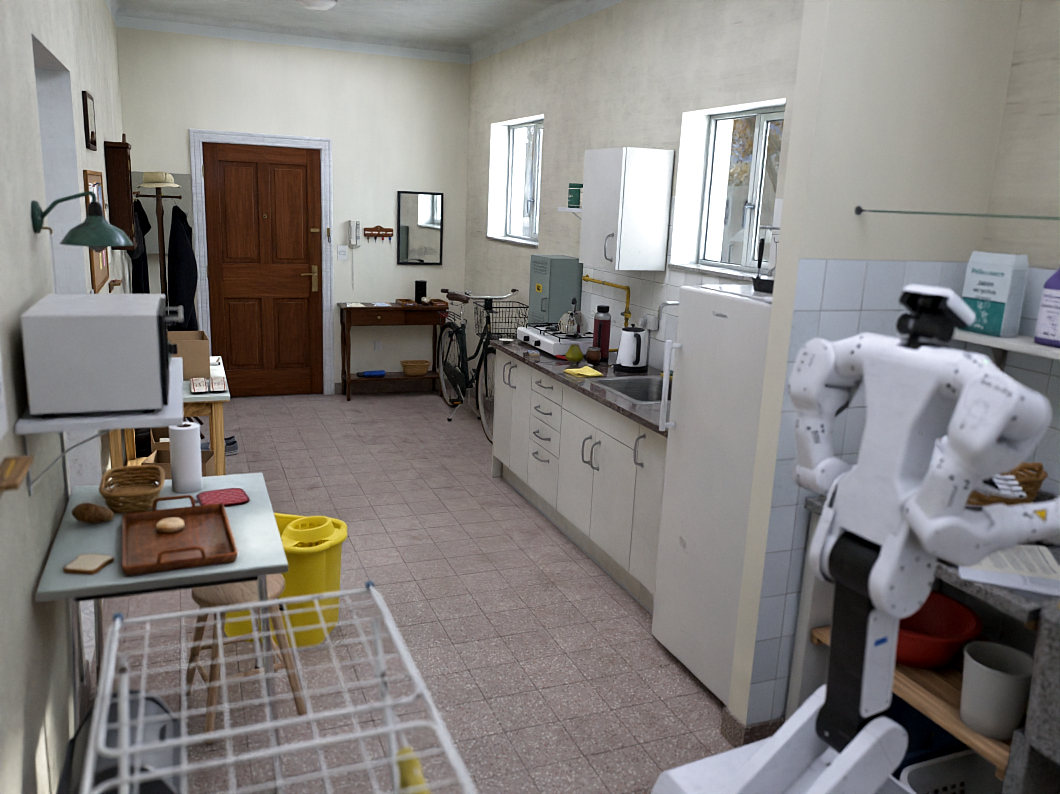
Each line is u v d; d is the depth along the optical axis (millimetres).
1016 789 1996
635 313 4733
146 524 2478
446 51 7098
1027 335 2527
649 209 4285
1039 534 1703
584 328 4813
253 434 6089
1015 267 2418
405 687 3056
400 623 3509
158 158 6481
